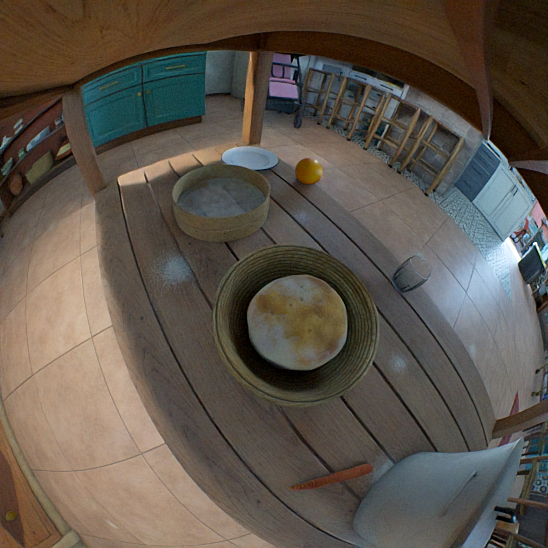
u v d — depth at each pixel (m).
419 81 0.200
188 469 0.236
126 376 0.455
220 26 0.130
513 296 0.997
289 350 0.298
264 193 0.560
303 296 0.348
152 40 0.121
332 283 0.421
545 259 0.877
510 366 0.614
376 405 0.338
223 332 0.306
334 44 0.262
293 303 0.338
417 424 0.324
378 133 1.768
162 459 0.356
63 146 0.805
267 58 0.462
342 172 1.212
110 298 0.371
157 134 1.267
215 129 1.369
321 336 0.310
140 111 0.997
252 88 0.579
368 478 0.250
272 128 1.517
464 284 0.871
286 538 0.157
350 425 0.314
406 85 1.035
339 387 0.278
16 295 0.437
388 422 0.319
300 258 0.413
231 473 0.246
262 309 0.332
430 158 1.374
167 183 0.596
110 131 0.965
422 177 1.563
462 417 0.314
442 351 0.418
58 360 0.406
